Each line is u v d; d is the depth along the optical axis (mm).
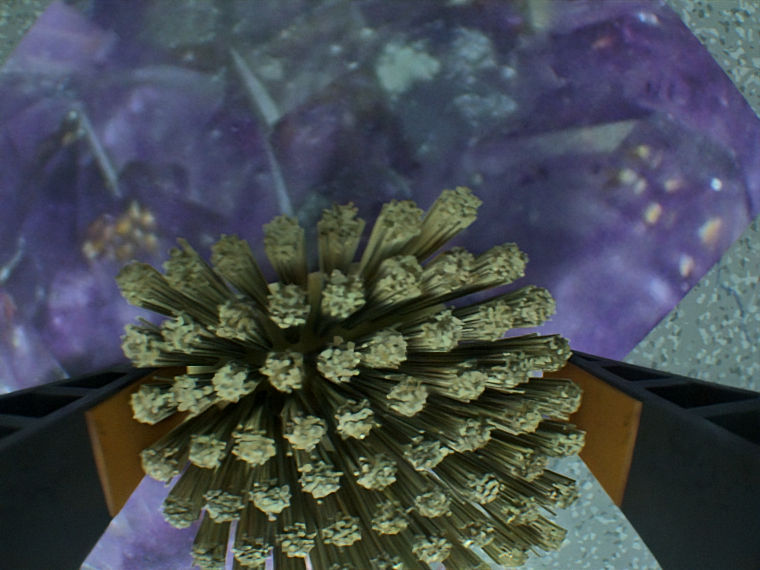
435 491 75
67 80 123
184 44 120
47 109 124
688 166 117
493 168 120
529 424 75
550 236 121
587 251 121
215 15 119
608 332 123
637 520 60
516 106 118
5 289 131
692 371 124
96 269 128
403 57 118
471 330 76
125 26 120
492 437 84
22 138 125
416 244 82
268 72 120
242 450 70
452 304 124
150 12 119
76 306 130
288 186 123
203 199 124
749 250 119
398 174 121
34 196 127
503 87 118
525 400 77
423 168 121
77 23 121
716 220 118
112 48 121
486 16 116
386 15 117
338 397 78
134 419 71
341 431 72
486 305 76
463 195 70
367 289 83
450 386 74
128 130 123
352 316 94
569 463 128
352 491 93
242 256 70
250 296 81
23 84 123
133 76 122
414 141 120
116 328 129
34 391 62
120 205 126
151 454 69
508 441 81
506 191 120
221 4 119
